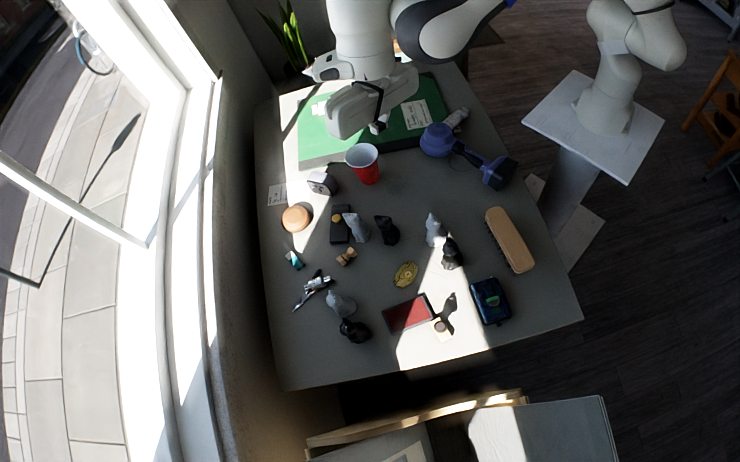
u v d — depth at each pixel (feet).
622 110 2.561
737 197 4.885
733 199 4.888
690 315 4.323
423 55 1.358
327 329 2.641
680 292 4.499
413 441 2.664
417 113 3.327
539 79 6.591
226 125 3.251
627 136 2.810
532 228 2.724
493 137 3.128
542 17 7.550
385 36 1.546
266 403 2.562
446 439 2.903
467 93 3.398
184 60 2.825
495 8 1.221
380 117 2.147
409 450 2.553
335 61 1.662
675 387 3.952
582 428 1.659
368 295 2.705
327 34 5.025
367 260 2.821
